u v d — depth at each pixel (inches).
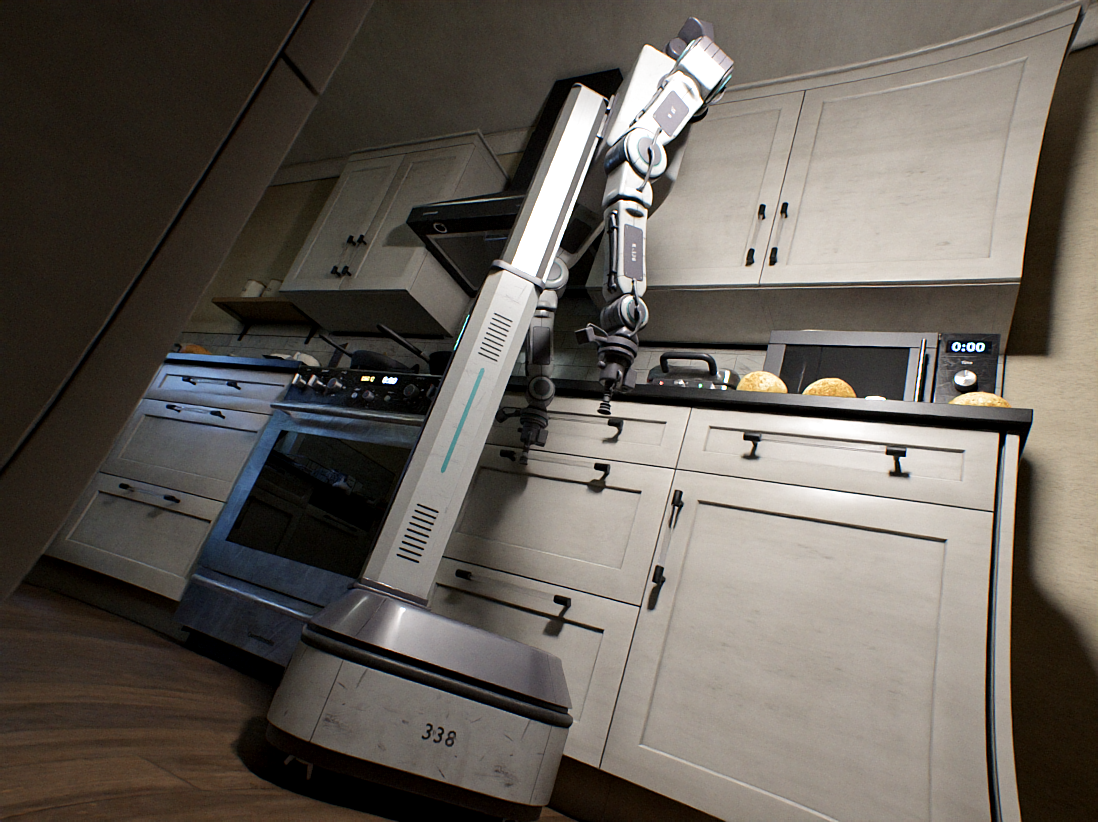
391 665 35.95
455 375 47.61
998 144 71.06
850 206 75.34
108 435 8.56
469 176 113.89
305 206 157.41
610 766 49.09
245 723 46.16
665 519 56.10
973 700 42.01
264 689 63.09
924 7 89.68
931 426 50.40
